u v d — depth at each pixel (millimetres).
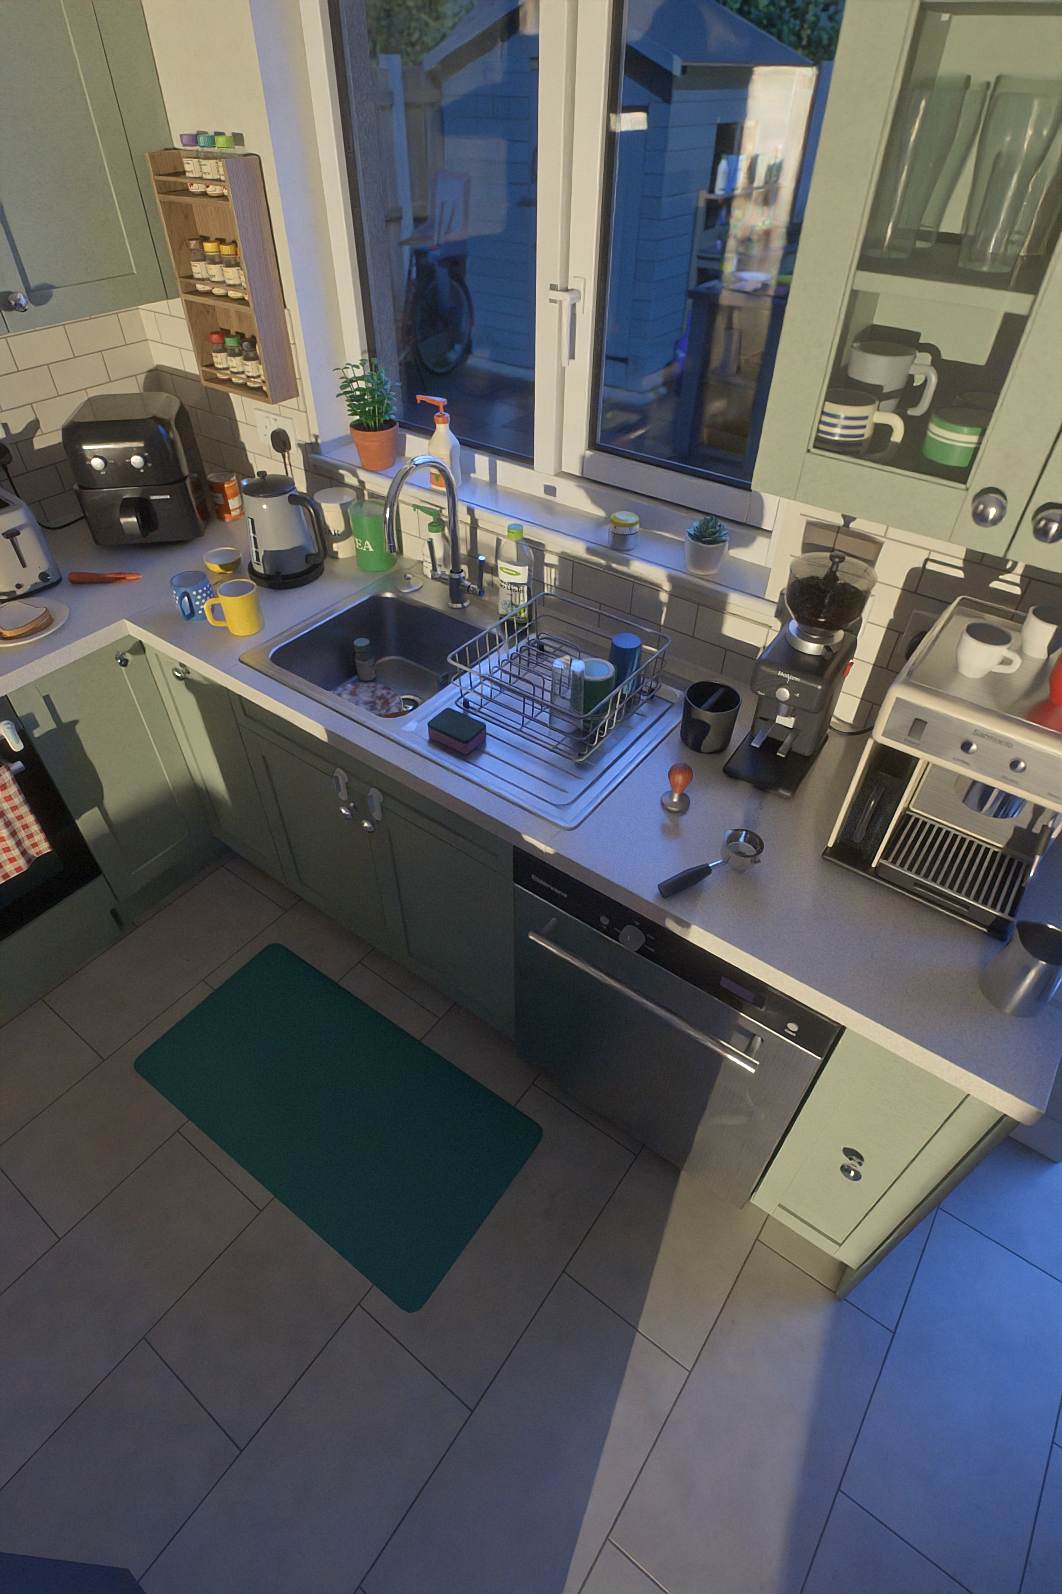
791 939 1149
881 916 1180
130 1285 1619
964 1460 1421
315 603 1833
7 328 1617
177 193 1699
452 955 1828
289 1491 1386
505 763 1433
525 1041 1804
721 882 1227
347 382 1816
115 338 2072
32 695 1718
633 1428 1456
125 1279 1627
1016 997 1037
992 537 910
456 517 1680
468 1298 1610
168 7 1530
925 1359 1535
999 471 869
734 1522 1360
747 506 1549
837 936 1153
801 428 969
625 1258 1666
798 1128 1361
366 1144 1831
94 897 2077
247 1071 1959
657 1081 1541
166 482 1910
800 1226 1548
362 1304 1600
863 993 1083
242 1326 1569
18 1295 1602
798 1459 1423
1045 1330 1570
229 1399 1482
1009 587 1212
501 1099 1915
